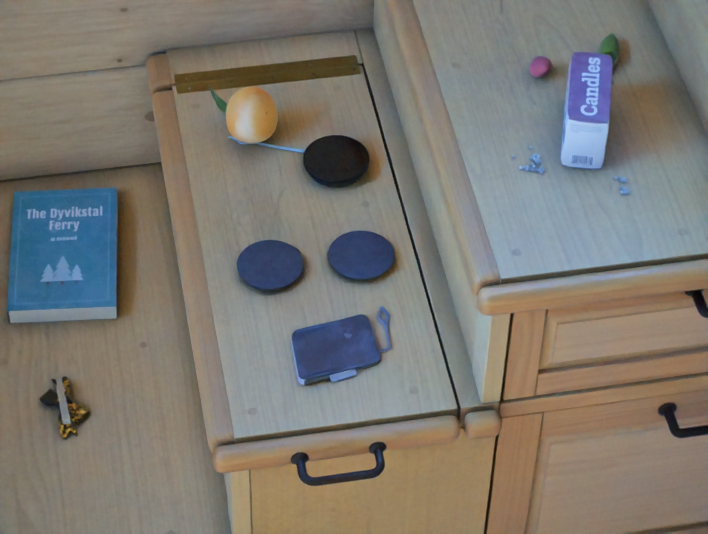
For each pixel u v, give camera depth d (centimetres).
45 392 218.3
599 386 196.2
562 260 182.3
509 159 191.5
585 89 189.2
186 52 230.1
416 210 212.9
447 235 202.3
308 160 215.6
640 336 191.7
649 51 203.3
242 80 226.8
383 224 211.3
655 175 190.5
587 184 189.4
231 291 204.0
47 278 227.2
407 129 218.6
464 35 204.4
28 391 218.3
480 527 210.6
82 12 224.2
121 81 233.0
